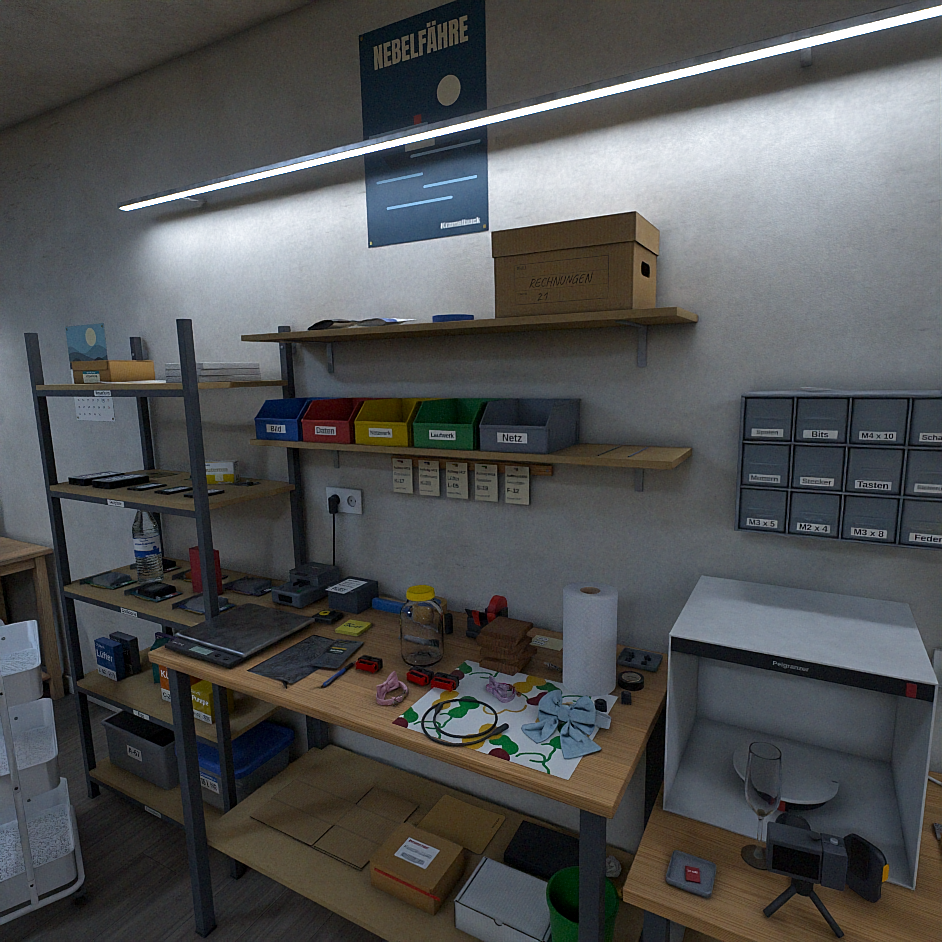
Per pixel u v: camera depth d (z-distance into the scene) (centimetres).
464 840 175.5
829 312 132.9
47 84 233.1
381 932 148.2
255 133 203.6
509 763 116.2
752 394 128.2
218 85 208.3
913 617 123.2
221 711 191.5
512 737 124.2
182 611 199.8
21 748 204.6
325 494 213.5
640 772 171.6
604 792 107.7
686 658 135.8
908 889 104.2
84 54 212.1
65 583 227.1
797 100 129.8
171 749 226.5
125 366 216.3
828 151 128.5
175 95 218.9
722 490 149.3
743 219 138.1
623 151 148.3
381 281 188.3
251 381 193.7
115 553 283.6
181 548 258.6
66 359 278.5
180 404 244.2
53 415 291.1
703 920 99.4
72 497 213.8
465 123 152.8
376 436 168.3
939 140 119.6
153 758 227.8
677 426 152.1
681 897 103.6
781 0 128.4
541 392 168.4
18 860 198.1
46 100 246.5
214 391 233.2
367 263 189.8
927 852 112.0
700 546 154.0
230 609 200.7
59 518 223.8
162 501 189.0
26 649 211.7
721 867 109.6
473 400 177.6
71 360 276.4
